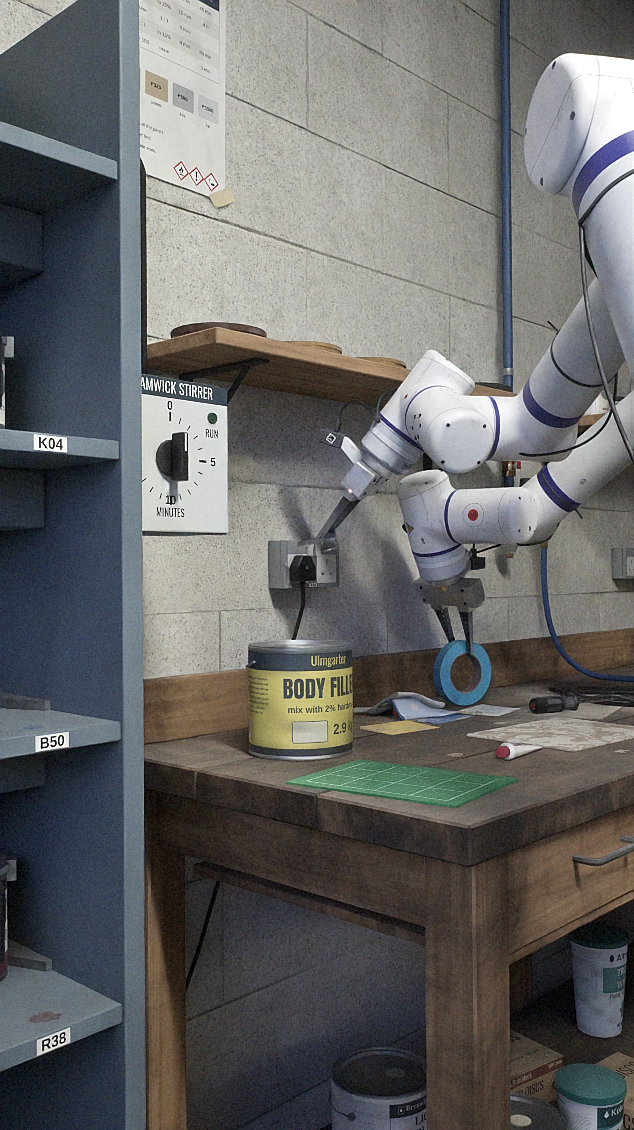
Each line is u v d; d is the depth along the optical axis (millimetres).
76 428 1204
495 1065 1112
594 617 2683
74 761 1207
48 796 1246
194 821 1434
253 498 1784
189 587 1676
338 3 1964
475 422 1469
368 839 1154
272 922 1805
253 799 1289
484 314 2320
